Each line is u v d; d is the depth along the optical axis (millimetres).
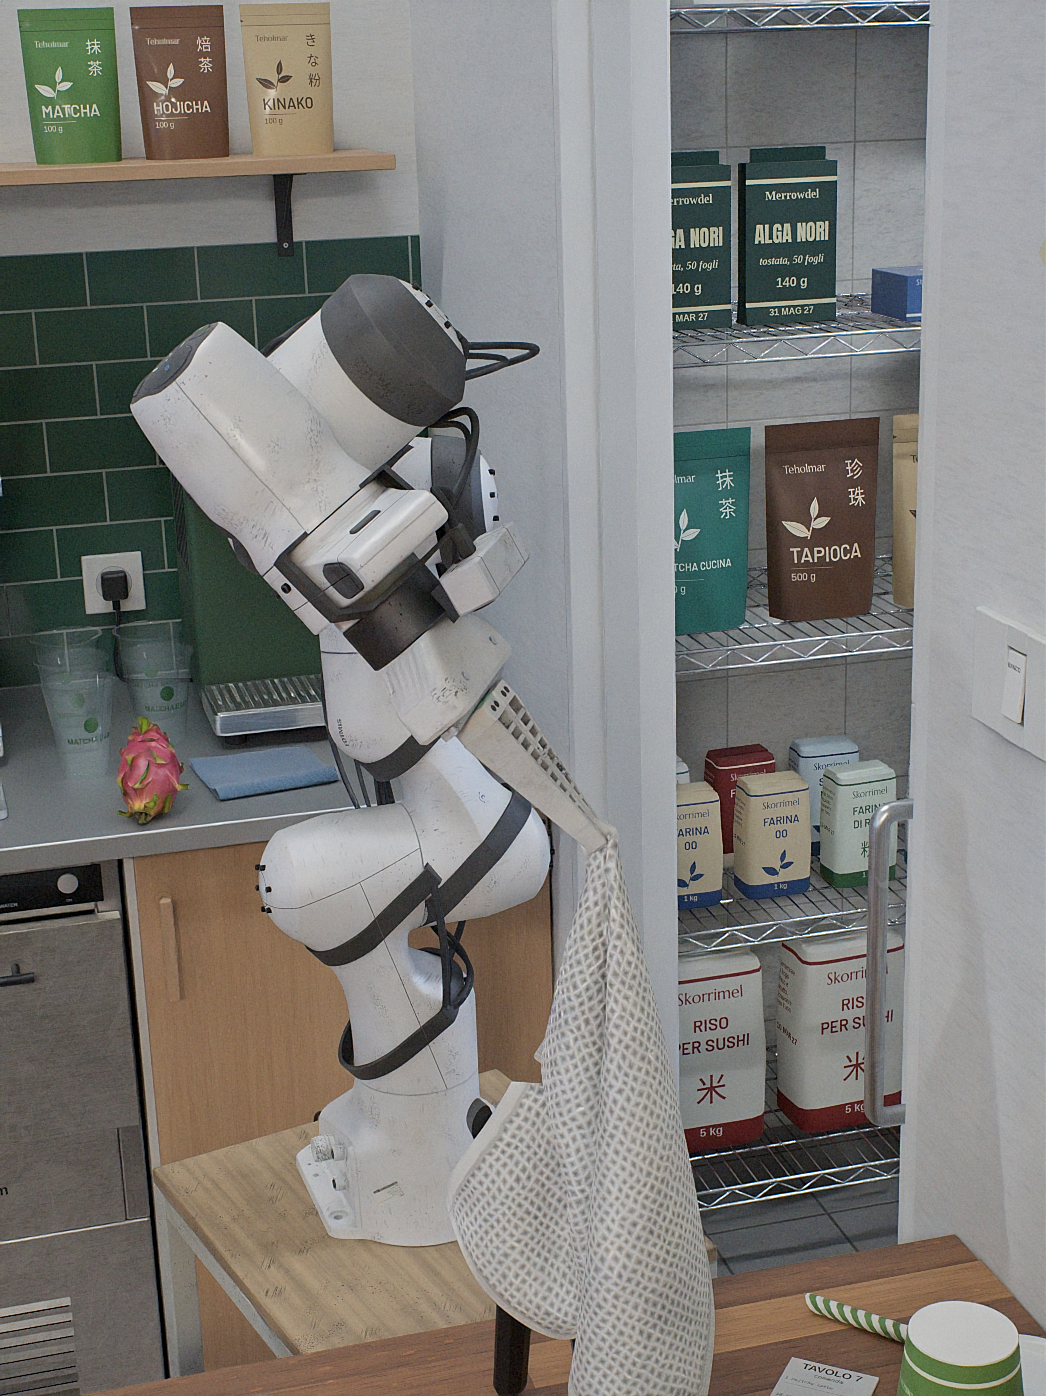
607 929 1263
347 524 1182
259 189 2882
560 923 2598
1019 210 1304
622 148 2263
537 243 2373
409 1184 1848
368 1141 1852
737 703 3295
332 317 1254
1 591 2941
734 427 3165
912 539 2940
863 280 3154
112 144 2707
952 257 1397
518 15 2350
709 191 2743
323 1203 1910
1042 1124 1404
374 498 1196
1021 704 1352
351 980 1802
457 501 1233
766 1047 3469
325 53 2761
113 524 2956
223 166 2665
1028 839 1380
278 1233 1881
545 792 1233
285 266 2920
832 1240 3196
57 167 2616
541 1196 1329
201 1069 2557
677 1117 1284
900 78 3082
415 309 1252
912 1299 1469
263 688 2765
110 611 2979
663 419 2366
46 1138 2538
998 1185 1479
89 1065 2526
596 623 2413
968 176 1364
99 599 2969
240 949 2527
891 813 1593
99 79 2682
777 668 3297
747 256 2783
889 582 3112
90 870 2484
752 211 2766
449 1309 1760
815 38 3031
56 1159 2577
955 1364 1063
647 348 2338
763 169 2755
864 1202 3298
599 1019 1273
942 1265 1509
